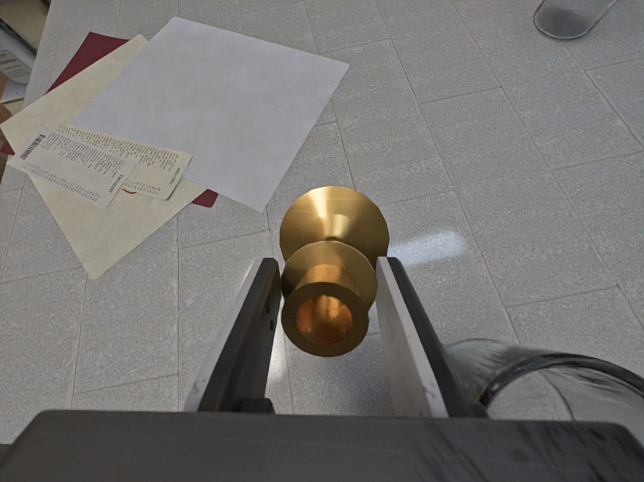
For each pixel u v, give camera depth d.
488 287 0.202
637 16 0.281
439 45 0.291
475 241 0.215
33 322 0.224
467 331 0.193
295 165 0.255
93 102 0.305
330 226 0.144
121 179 0.264
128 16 0.359
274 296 0.091
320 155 0.256
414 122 0.260
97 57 0.335
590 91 0.254
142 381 0.201
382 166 0.246
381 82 0.281
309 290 0.075
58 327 0.221
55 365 0.210
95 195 0.262
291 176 0.251
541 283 0.200
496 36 0.289
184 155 0.267
